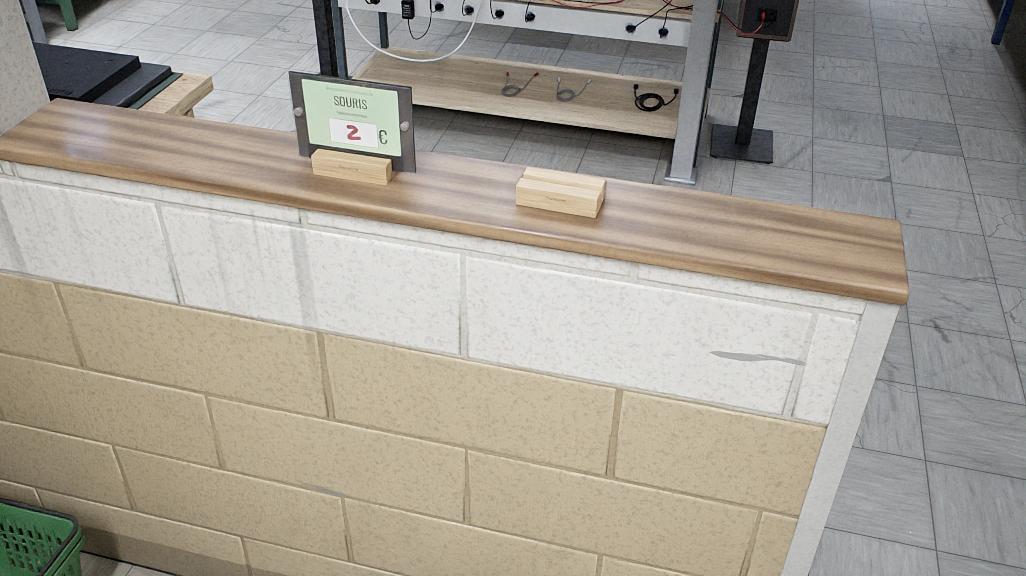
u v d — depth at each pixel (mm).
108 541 2146
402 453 1689
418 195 1377
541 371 1485
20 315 1739
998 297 3053
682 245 1283
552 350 1448
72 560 1933
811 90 4285
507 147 3811
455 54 4205
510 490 1671
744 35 3476
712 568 1655
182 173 1418
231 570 2082
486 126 3955
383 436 1675
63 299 1684
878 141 3900
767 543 1579
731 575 1653
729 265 1254
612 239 1293
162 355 1700
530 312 1415
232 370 1674
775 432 1429
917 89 4311
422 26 4828
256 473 1841
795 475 1471
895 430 2564
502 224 1319
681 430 1477
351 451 1724
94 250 1582
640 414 1479
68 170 1466
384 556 1893
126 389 1788
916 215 3444
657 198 1381
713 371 1391
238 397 1715
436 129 3926
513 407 1545
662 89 3946
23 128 1525
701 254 1267
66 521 1961
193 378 1716
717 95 4228
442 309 1456
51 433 1945
